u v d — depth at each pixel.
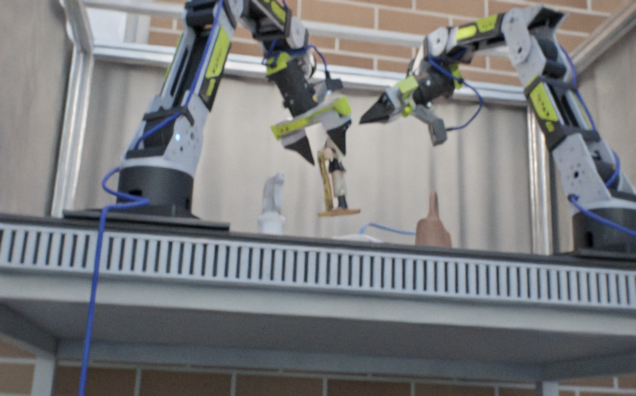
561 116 1.202
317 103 1.402
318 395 1.986
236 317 1.253
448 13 2.383
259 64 2.043
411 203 2.064
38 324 1.474
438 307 0.898
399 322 0.898
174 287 0.852
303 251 0.847
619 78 1.824
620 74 1.822
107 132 1.974
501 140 2.166
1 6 1.347
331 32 1.892
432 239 1.206
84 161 1.951
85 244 0.812
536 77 1.184
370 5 2.337
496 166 2.143
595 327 0.925
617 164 1.081
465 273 0.876
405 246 0.914
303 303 0.872
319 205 2.020
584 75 1.991
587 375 1.701
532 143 2.122
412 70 1.519
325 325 1.312
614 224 0.963
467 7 2.402
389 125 2.120
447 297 0.871
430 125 1.458
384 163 2.085
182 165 0.939
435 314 0.895
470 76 2.336
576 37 2.451
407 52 2.317
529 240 2.083
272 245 0.842
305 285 0.836
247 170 2.013
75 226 0.857
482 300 0.882
